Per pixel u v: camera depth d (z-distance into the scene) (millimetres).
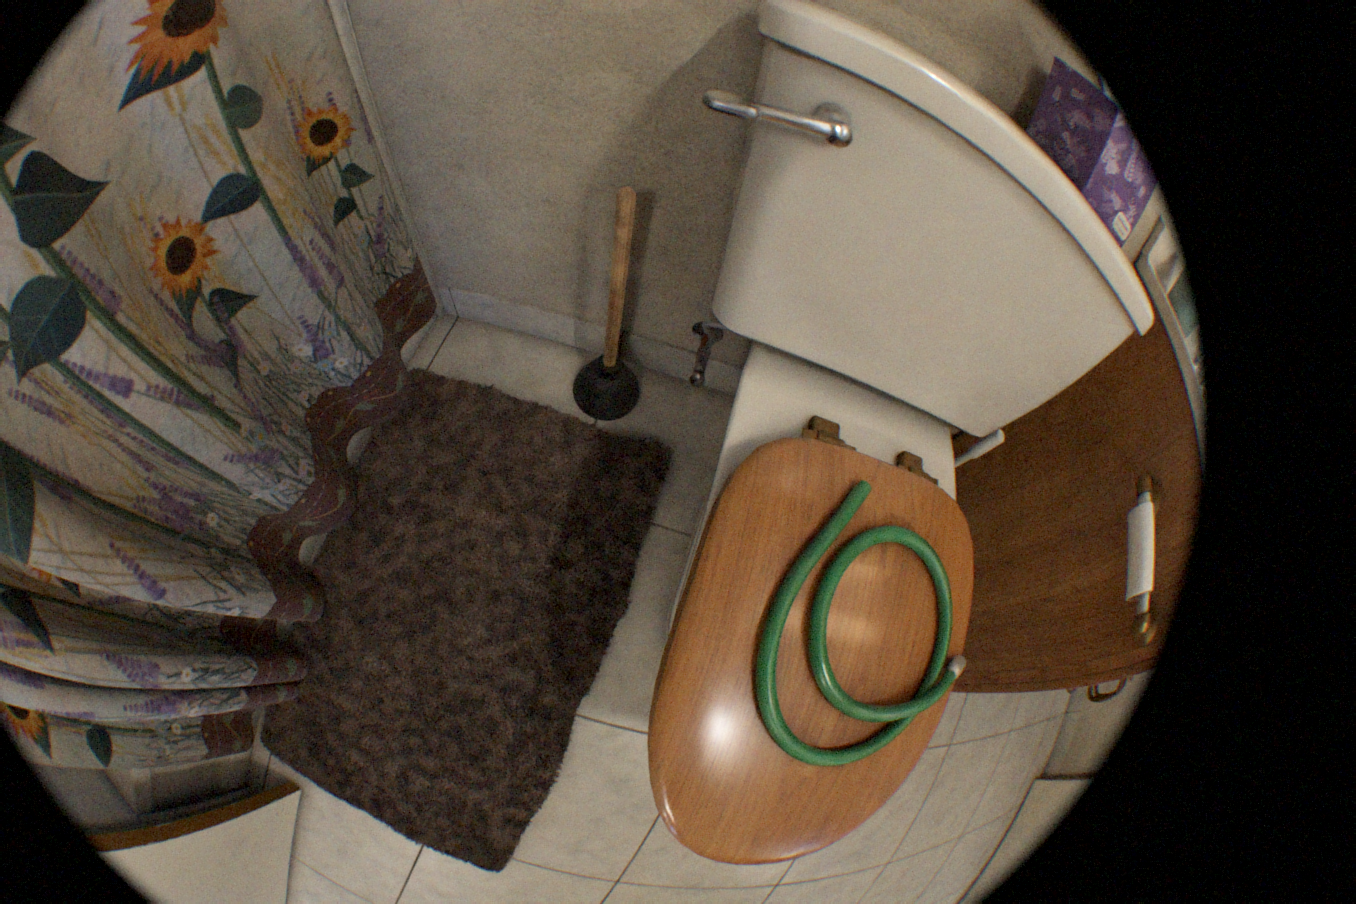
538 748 587
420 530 764
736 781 245
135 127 158
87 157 123
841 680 276
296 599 574
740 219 327
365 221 602
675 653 309
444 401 880
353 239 605
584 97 420
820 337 396
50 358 150
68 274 142
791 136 221
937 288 259
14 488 104
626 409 854
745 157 308
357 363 644
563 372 919
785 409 446
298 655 592
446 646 675
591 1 288
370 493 793
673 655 309
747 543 340
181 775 309
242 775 485
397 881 421
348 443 795
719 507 362
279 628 663
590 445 823
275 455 500
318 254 463
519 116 472
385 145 561
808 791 227
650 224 583
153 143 190
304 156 422
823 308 358
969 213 181
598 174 531
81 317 171
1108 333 125
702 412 872
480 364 934
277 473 511
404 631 688
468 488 800
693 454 834
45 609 133
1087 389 248
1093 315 134
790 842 201
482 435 852
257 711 579
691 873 440
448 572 737
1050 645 202
